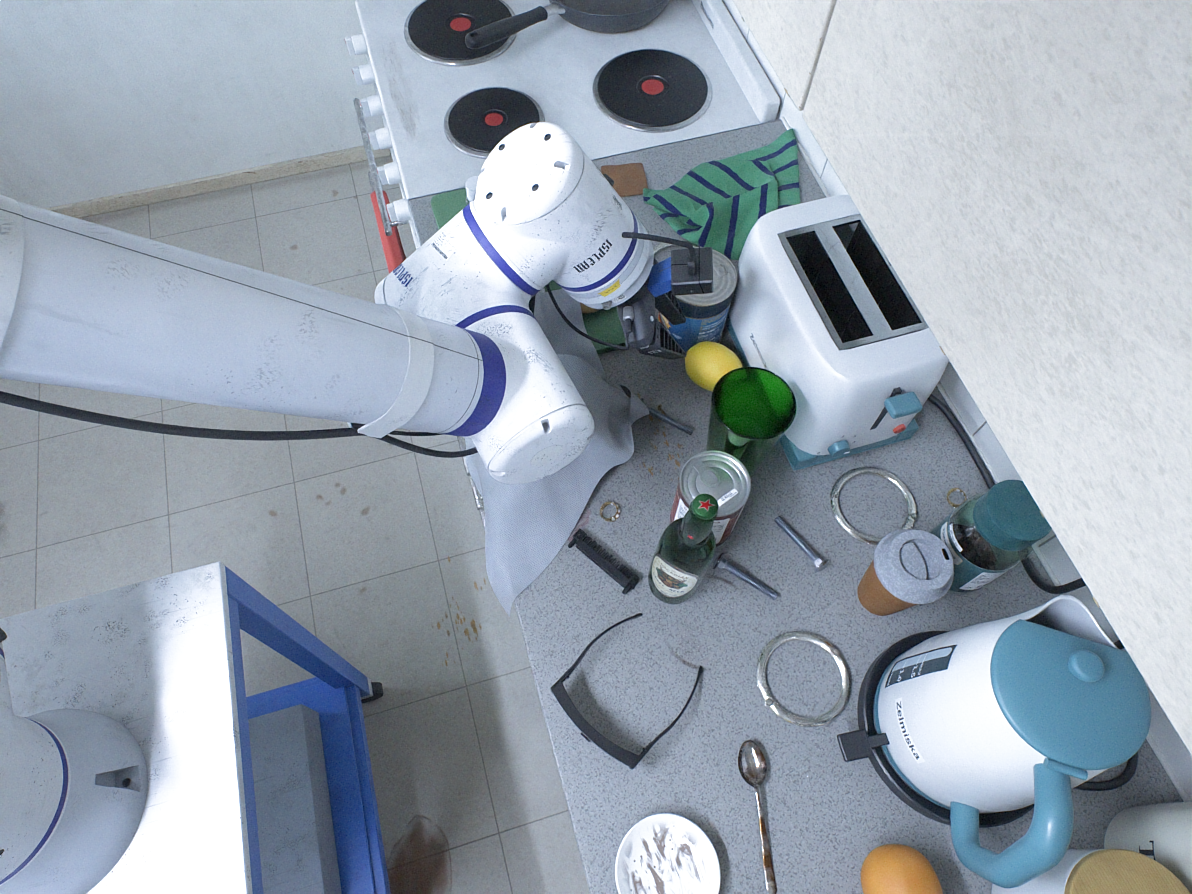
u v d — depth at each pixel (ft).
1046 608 2.218
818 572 2.930
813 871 2.486
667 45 4.369
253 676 5.668
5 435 6.553
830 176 3.726
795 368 2.806
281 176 7.860
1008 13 1.115
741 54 4.116
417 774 5.373
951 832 2.358
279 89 7.113
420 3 4.507
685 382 3.306
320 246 7.483
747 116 4.116
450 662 5.715
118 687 2.967
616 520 3.022
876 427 2.912
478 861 5.137
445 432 2.007
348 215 7.661
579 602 2.876
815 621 2.846
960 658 2.203
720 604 2.873
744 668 2.769
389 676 5.669
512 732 5.497
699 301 3.050
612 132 4.061
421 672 5.682
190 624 3.075
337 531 6.173
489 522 3.008
